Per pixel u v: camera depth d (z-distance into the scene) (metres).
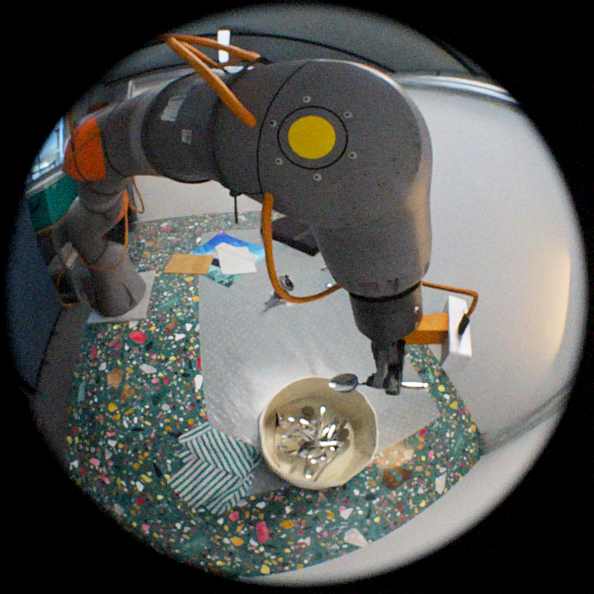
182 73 0.650
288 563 0.217
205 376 0.580
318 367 0.663
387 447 0.481
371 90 0.066
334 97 0.070
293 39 1.132
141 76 1.575
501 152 0.348
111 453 0.327
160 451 0.388
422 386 0.259
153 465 0.353
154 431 0.423
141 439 0.393
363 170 0.088
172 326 0.685
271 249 0.138
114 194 0.355
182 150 0.122
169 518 0.255
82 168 0.167
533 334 0.353
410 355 0.736
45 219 0.846
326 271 1.040
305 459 0.418
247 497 0.354
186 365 0.593
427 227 0.145
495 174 0.401
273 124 0.082
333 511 0.343
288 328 0.760
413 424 0.534
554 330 0.280
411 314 0.186
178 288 0.822
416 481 0.394
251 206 1.434
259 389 0.582
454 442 0.475
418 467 0.427
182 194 1.211
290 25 0.843
